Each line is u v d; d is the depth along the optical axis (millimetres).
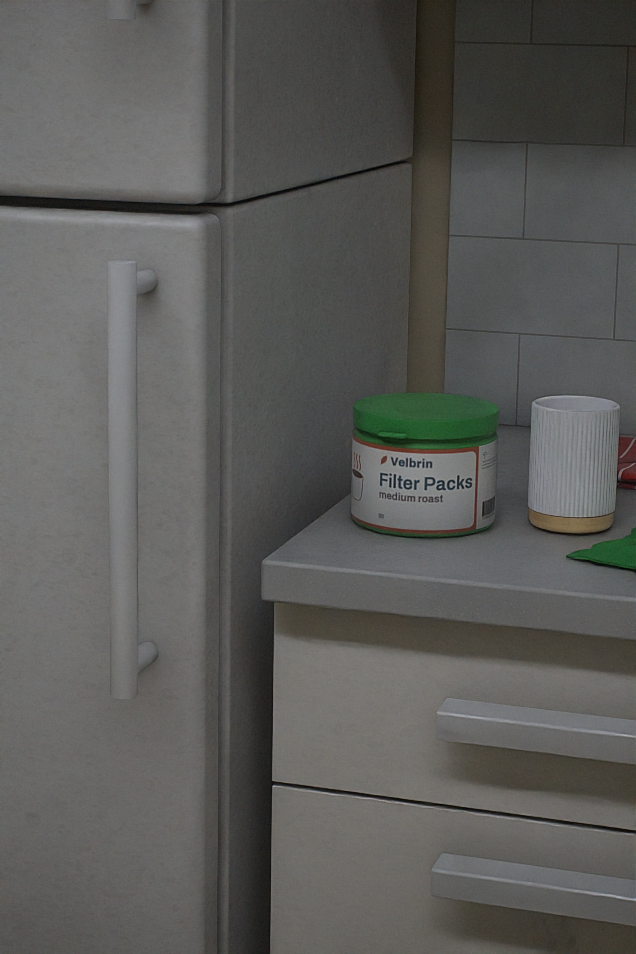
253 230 1629
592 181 2061
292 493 1788
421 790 1637
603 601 1525
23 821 1678
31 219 1561
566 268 2088
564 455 1679
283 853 1688
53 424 1591
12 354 1590
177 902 1649
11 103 1545
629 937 1609
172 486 1571
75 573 1613
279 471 1747
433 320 2153
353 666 1633
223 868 1703
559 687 1582
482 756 1615
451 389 2154
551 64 2049
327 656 1638
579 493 1684
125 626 1542
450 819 1635
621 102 2035
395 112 2008
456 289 2129
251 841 1759
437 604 1567
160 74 1503
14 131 1549
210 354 1558
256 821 1768
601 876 1603
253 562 1700
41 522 1613
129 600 1539
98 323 1561
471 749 1616
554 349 2110
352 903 1678
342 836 1668
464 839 1635
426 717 1622
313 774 1664
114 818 1650
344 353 1907
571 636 1570
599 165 2055
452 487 1670
